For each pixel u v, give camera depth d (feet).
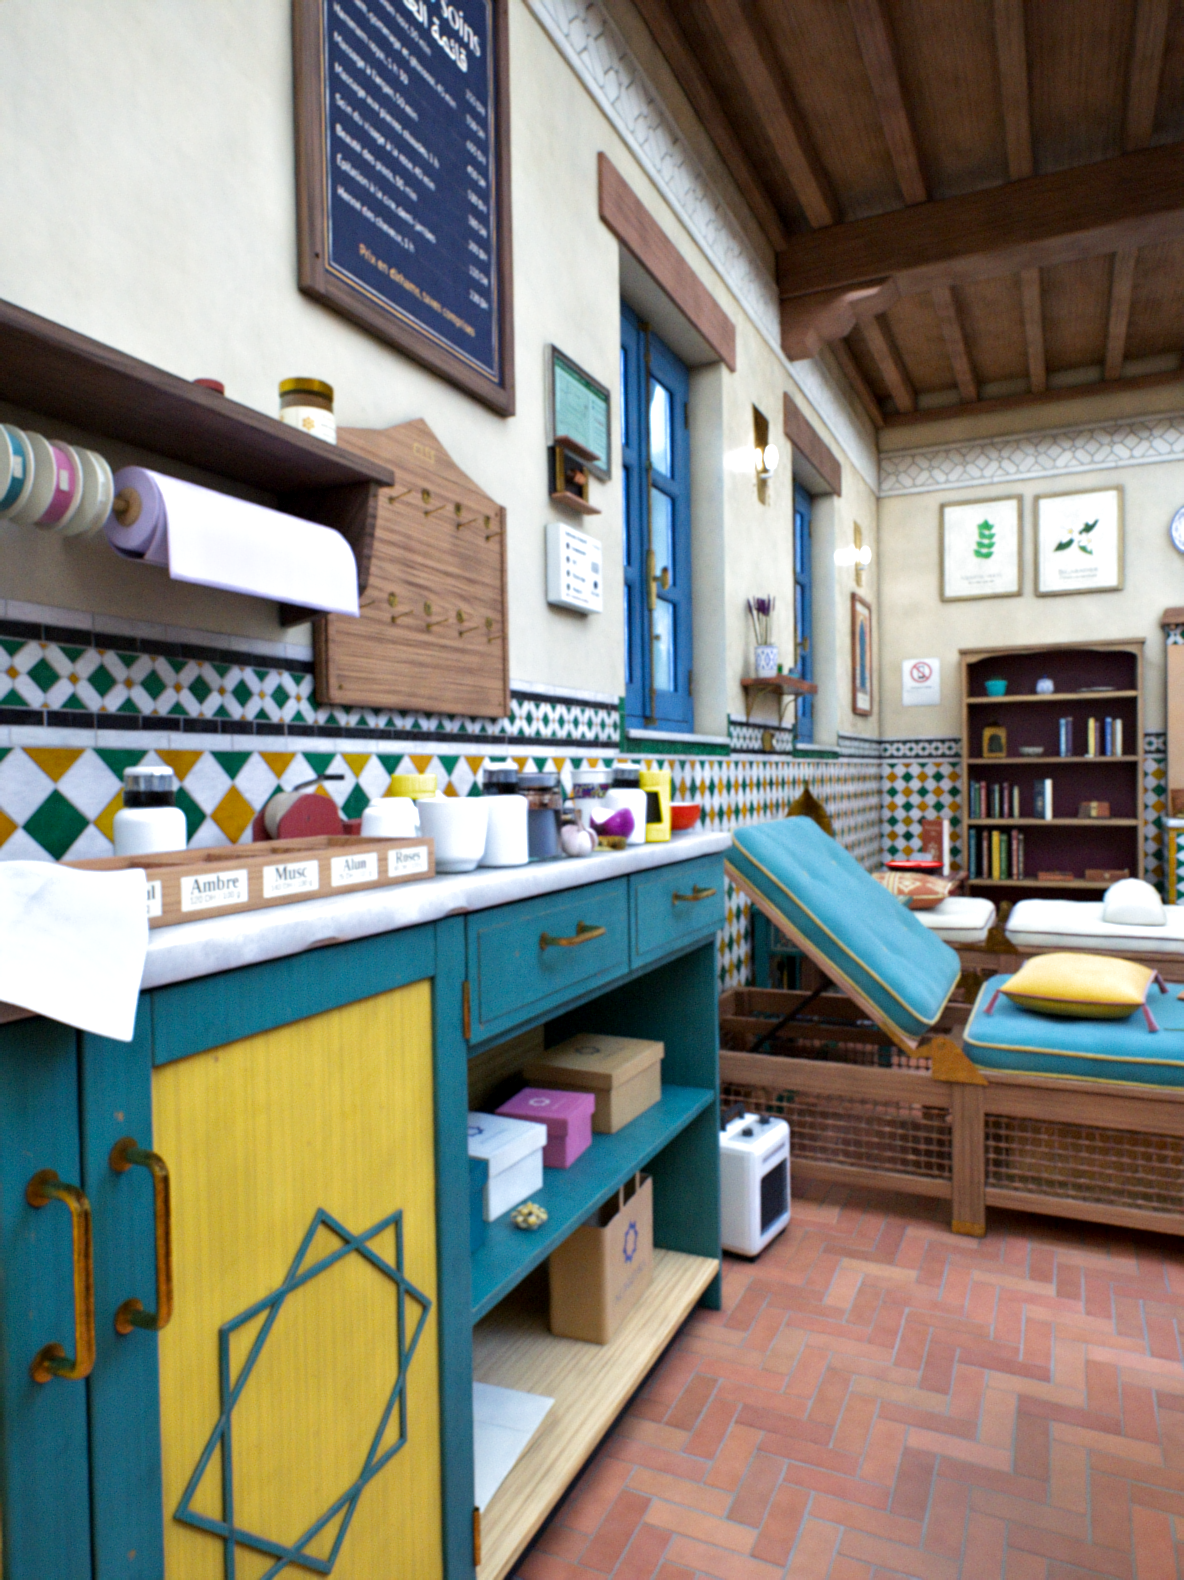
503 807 3.958
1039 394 17.369
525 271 6.578
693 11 9.031
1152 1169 6.974
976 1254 6.851
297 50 4.582
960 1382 5.425
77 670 3.590
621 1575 4.155
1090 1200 6.874
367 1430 3.020
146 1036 2.277
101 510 3.193
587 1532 4.394
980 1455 4.845
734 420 10.703
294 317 4.610
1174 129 10.818
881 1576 4.131
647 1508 4.536
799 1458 4.845
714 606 10.426
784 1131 7.138
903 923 9.036
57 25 3.533
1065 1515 4.448
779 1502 4.555
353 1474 2.960
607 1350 5.217
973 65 9.783
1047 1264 6.698
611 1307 5.318
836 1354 5.702
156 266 3.913
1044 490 17.531
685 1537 4.362
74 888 2.224
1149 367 16.804
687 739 9.210
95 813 3.652
